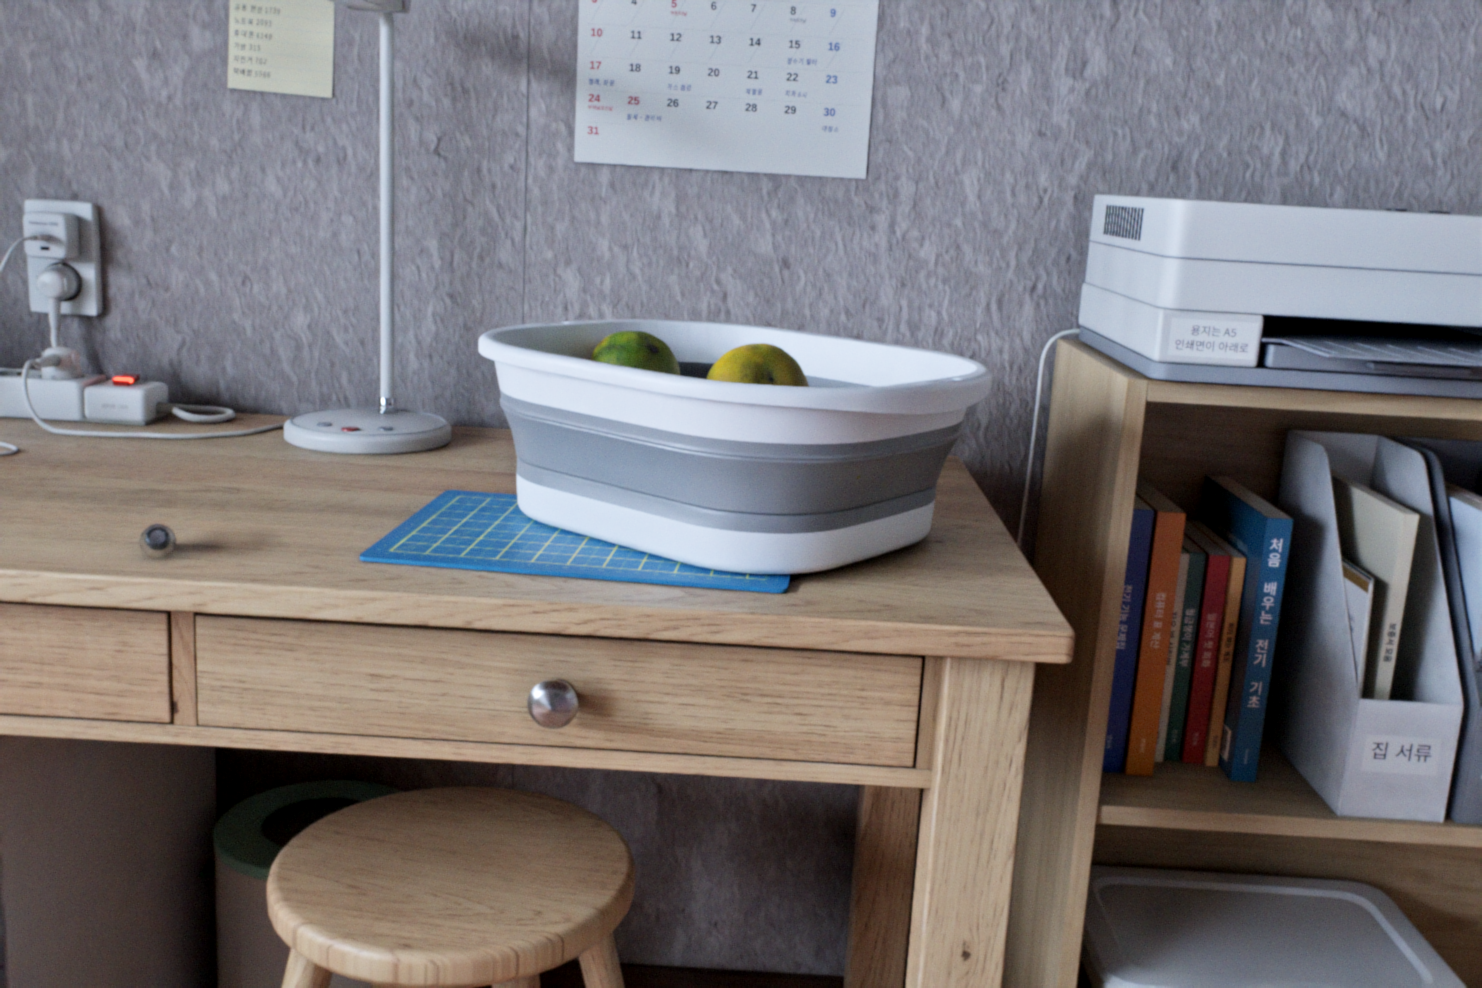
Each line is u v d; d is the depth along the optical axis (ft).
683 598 3.119
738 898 5.412
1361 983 4.517
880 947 5.086
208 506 3.663
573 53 4.741
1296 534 4.670
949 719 3.152
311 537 3.430
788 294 4.907
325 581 3.089
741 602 3.115
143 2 4.726
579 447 3.438
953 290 4.896
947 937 3.269
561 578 3.214
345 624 3.188
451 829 4.003
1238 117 4.757
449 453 4.487
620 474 3.388
